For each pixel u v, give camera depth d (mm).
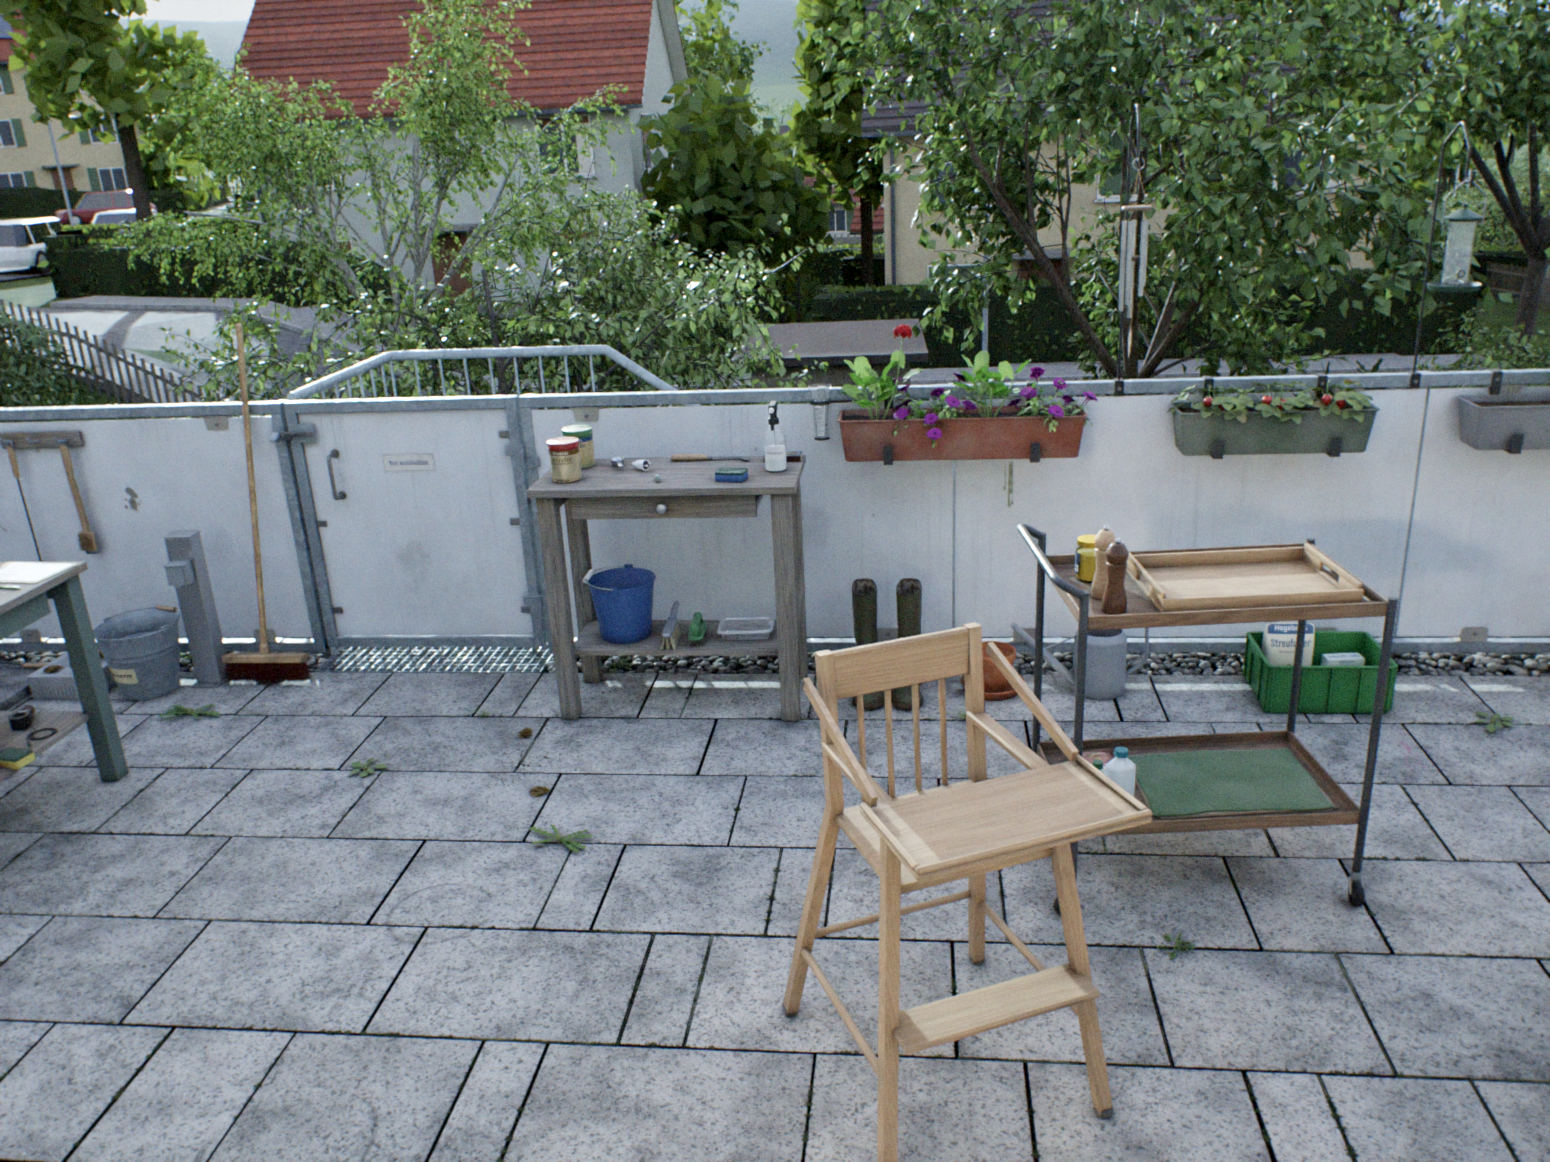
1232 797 3085
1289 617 2779
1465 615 4258
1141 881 3158
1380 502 4158
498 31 14960
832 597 4498
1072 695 4200
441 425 4449
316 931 3124
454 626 4725
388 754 4027
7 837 3642
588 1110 2500
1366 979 2762
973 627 2457
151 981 2964
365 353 8257
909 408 4186
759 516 4422
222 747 4135
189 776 3948
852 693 2408
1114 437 4182
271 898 3272
